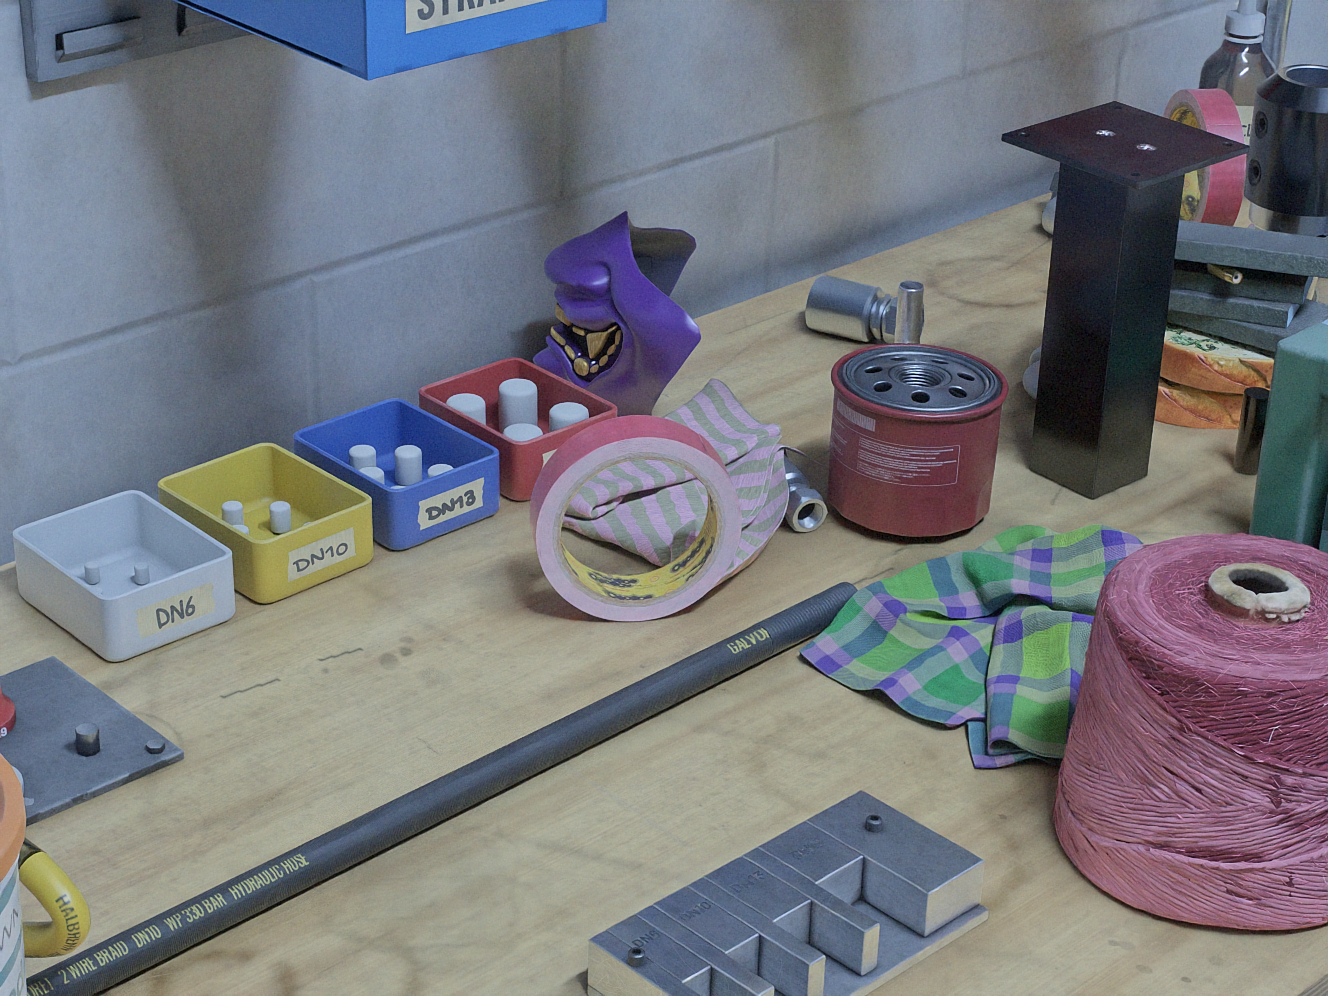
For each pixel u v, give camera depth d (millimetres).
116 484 1466
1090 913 1133
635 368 1541
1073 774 1155
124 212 1403
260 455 1445
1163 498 1500
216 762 1223
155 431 1472
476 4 1201
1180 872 1113
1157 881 1121
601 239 1545
